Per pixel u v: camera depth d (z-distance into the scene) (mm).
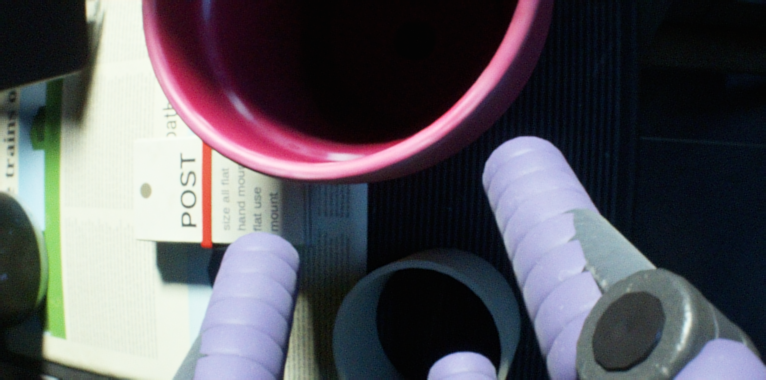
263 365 82
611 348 54
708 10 712
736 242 942
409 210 308
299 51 282
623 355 52
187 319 351
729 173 942
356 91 301
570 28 280
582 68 279
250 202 307
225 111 222
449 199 301
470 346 301
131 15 358
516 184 87
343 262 319
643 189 990
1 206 367
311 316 326
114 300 369
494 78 167
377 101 298
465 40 284
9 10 84
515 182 88
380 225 313
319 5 292
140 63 356
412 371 310
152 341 360
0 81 86
